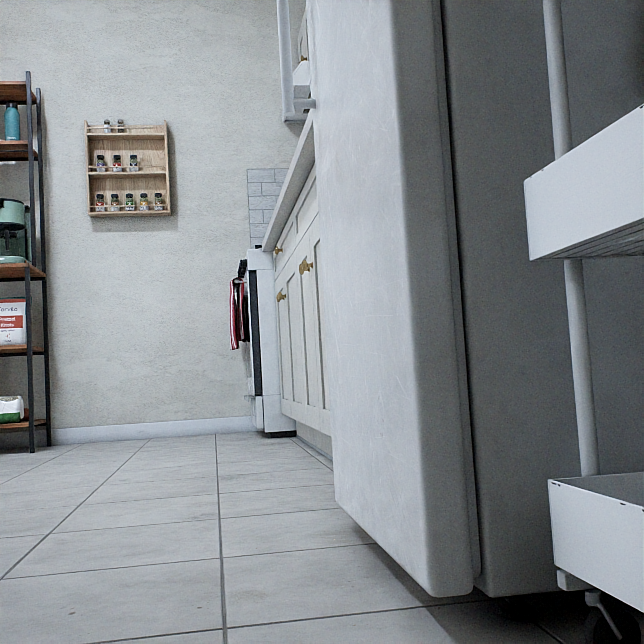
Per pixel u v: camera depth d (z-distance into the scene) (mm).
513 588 769
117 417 3784
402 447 837
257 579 1019
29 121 3577
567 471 788
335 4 1113
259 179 3993
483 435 778
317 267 2105
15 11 3877
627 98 835
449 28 811
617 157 545
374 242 928
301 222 2409
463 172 799
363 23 933
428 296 781
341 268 1165
